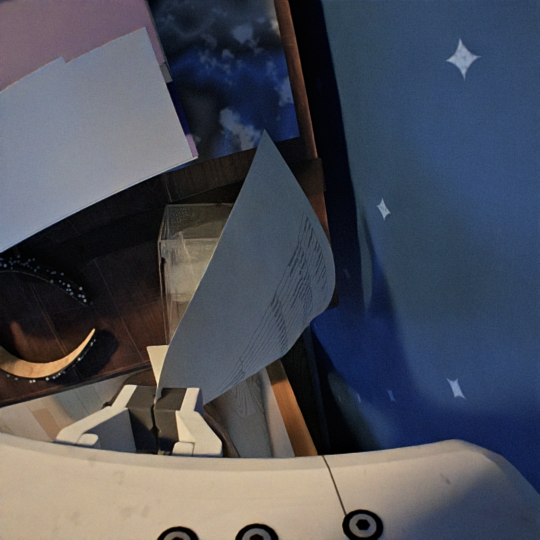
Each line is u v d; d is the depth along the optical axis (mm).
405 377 406
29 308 330
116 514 58
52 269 314
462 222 233
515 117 156
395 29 229
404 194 303
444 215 252
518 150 162
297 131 328
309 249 286
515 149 164
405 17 212
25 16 221
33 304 329
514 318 200
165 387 127
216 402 1075
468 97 186
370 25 259
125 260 338
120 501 61
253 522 59
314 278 305
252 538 55
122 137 196
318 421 1218
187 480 69
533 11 116
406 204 305
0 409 906
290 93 313
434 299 300
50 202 212
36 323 338
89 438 89
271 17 280
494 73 158
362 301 494
